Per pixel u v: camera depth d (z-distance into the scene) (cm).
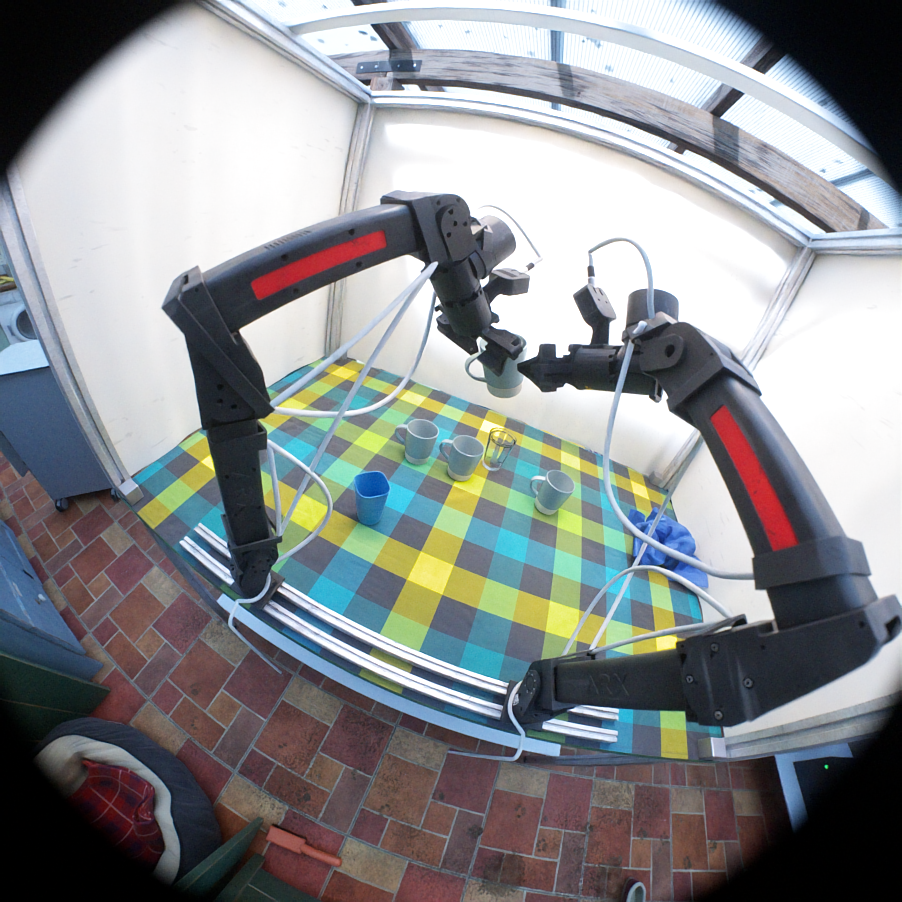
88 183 21.8
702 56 18.6
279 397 23.9
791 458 12.5
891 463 23.8
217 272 17.0
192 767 56.4
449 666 40.9
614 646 28.9
